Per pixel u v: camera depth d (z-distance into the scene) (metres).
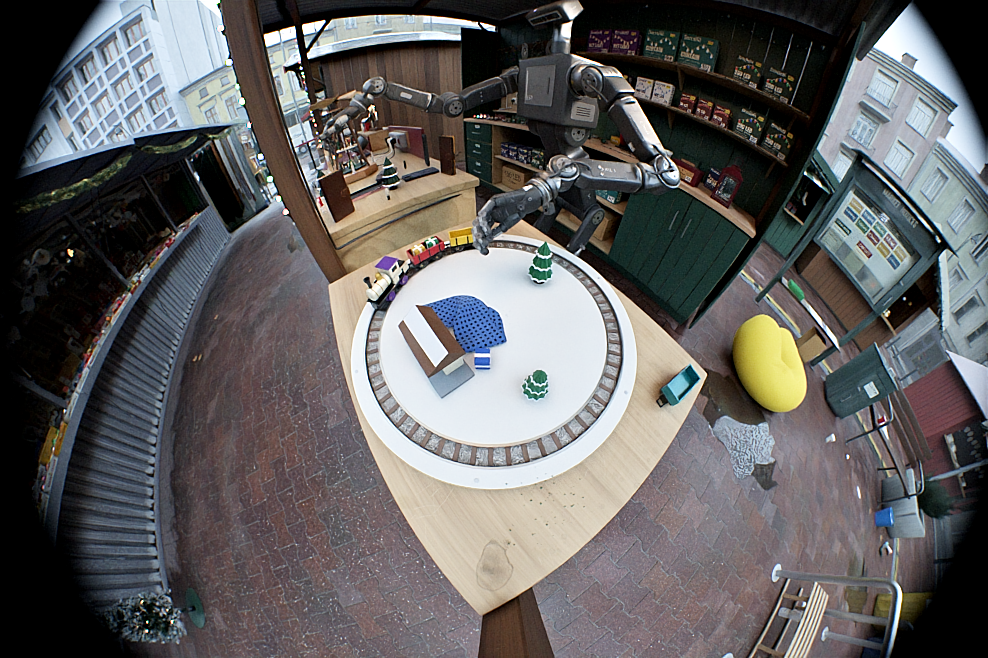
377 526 0.672
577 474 0.300
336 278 0.582
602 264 1.811
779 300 1.761
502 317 0.464
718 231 0.892
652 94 0.929
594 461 0.312
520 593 0.179
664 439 0.324
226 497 0.459
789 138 0.388
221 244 2.184
